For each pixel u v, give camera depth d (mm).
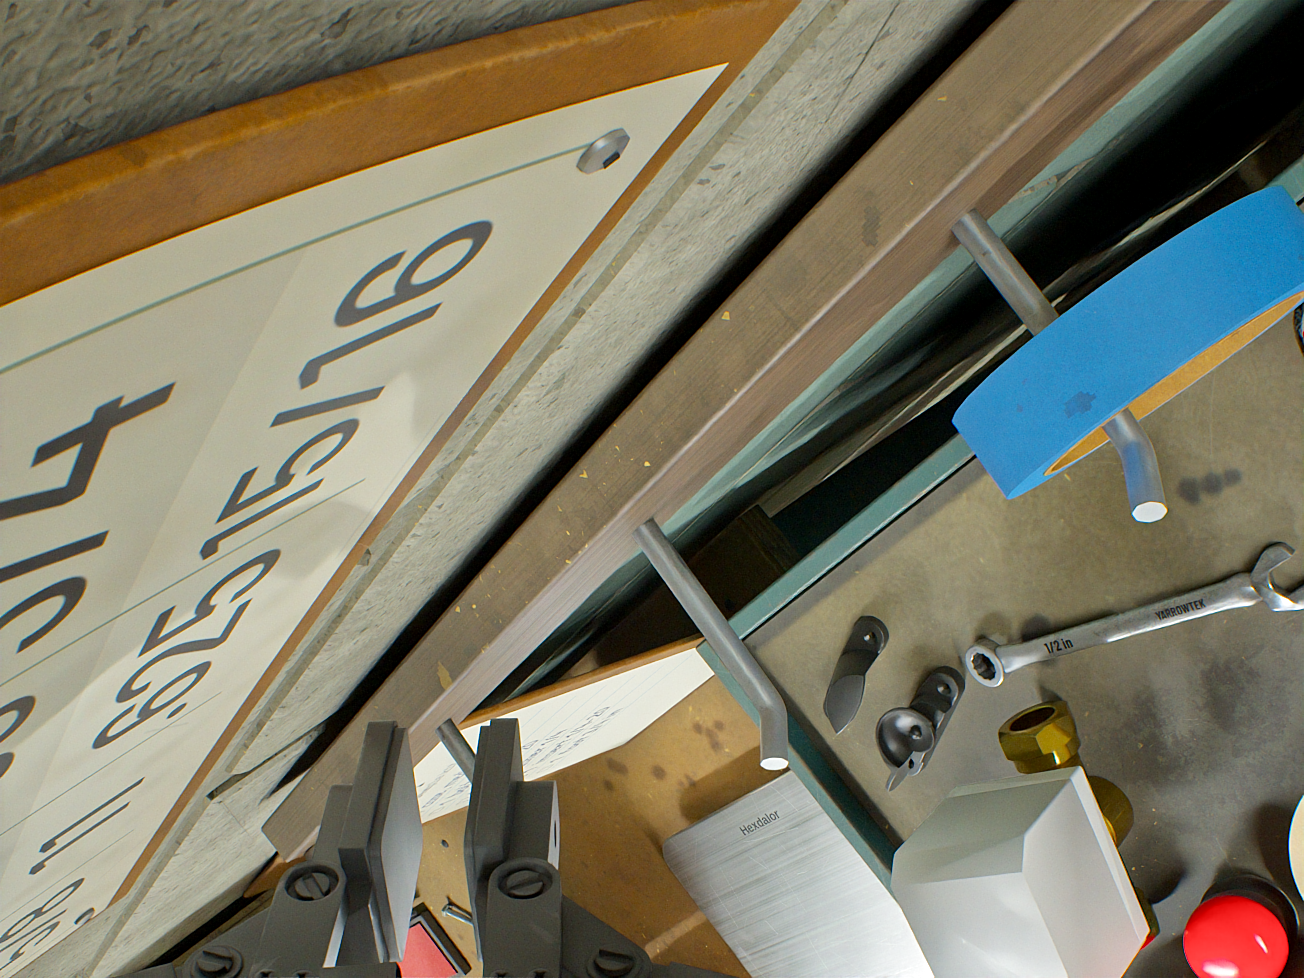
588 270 270
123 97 119
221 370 162
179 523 198
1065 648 657
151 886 606
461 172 158
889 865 795
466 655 464
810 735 797
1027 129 277
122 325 134
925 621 711
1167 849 688
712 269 339
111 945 677
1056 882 609
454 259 182
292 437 200
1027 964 617
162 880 603
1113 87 296
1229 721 632
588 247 217
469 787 920
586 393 368
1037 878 600
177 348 148
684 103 185
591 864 1184
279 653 322
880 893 959
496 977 235
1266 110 967
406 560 396
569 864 1203
